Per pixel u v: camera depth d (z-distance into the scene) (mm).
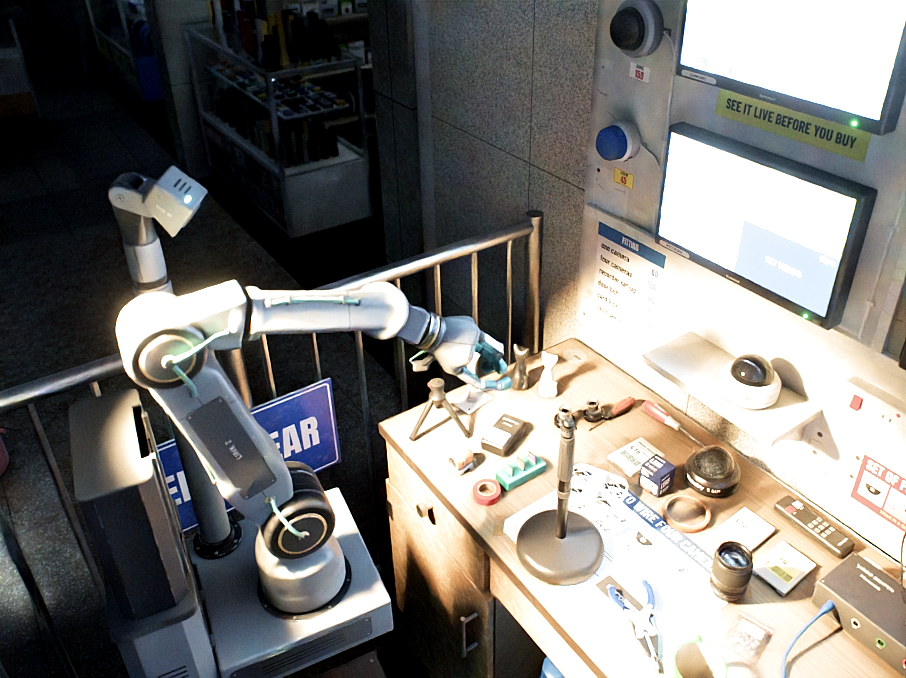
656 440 1681
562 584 1353
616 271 1796
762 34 1222
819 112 1183
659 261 1669
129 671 1132
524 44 1849
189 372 1005
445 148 2295
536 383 1852
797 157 1317
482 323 2433
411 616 1975
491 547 1433
